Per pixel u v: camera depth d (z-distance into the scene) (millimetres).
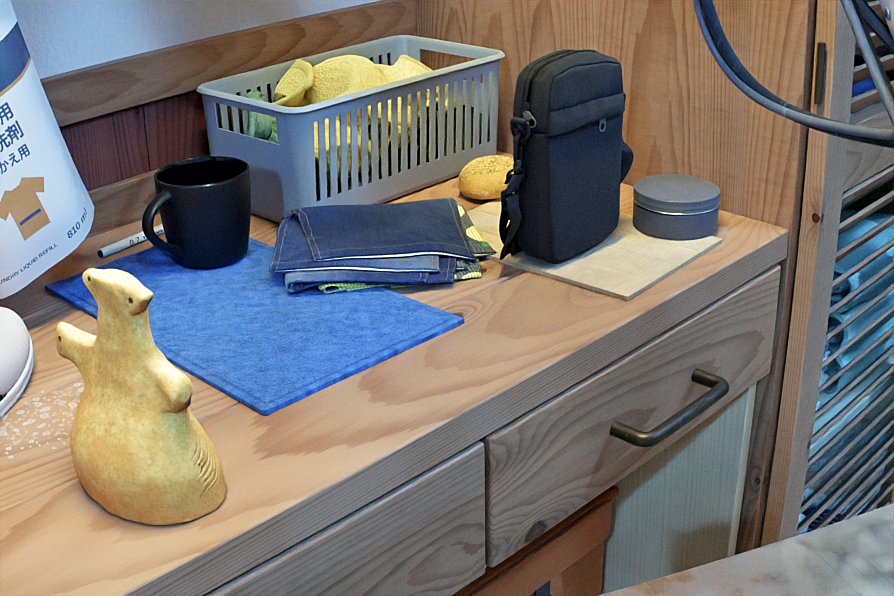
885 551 751
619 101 1017
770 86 1087
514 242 1044
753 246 1080
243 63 1224
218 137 1171
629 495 1372
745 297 1085
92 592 630
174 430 673
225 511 706
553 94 954
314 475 743
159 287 1012
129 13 1121
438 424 799
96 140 1129
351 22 1319
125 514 693
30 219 893
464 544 860
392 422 802
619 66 1009
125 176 1168
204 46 1181
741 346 1109
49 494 722
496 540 890
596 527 1342
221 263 1041
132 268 1054
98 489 692
